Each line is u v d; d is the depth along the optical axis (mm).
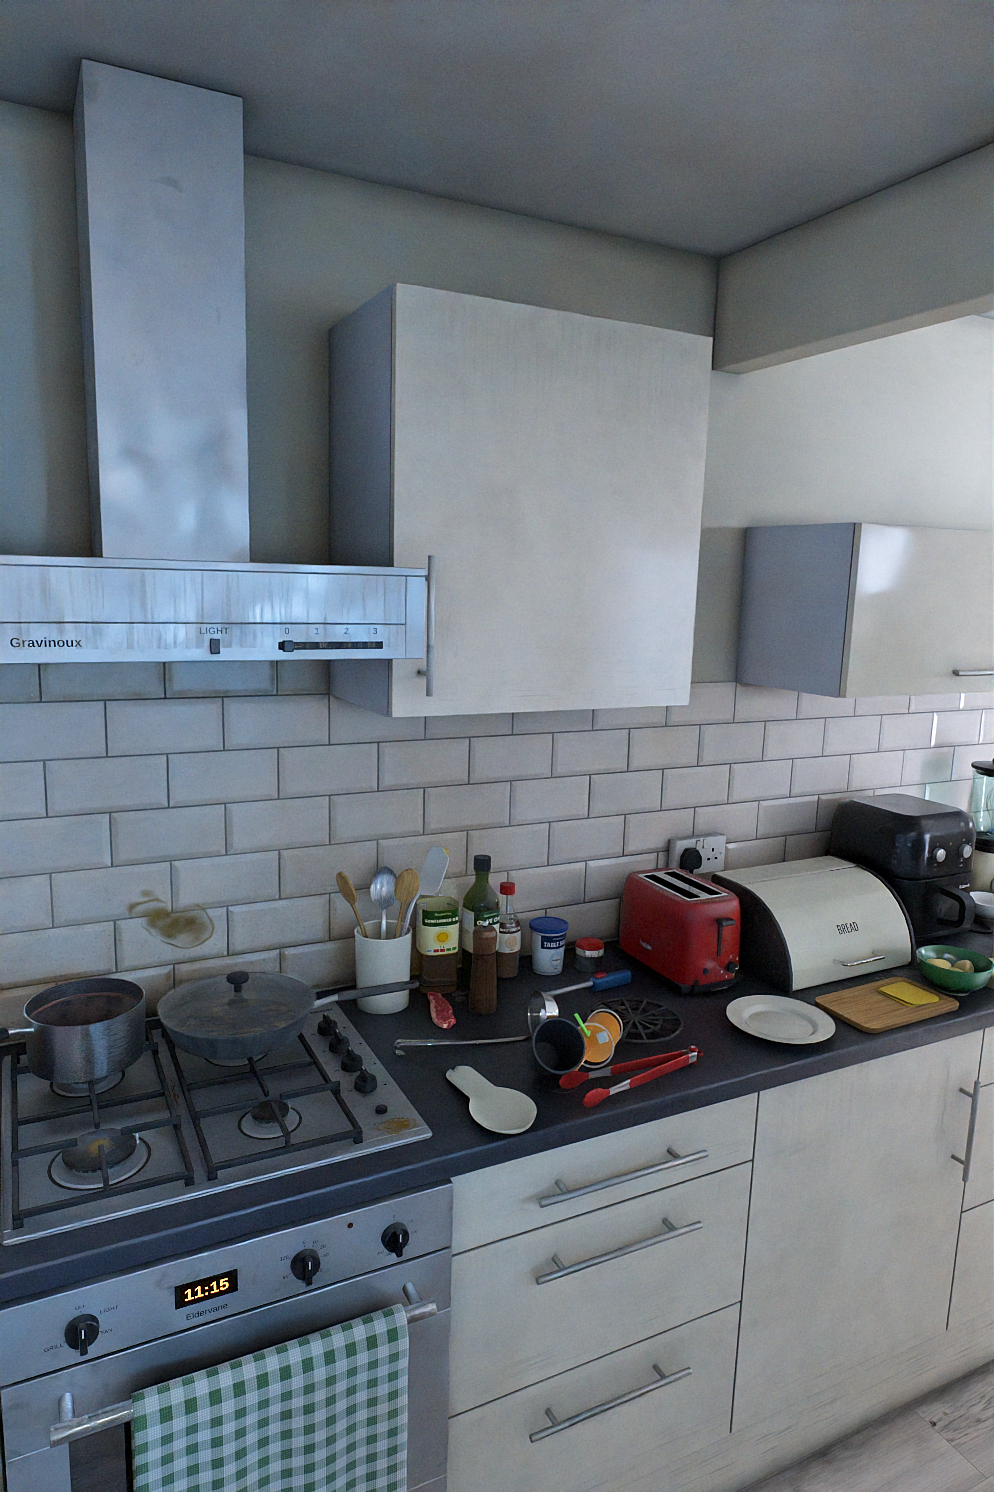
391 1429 1323
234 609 1255
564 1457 1620
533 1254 1514
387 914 1956
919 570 2010
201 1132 1381
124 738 1669
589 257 1921
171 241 1399
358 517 1623
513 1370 1536
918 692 2072
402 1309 1321
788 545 2097
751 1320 1777
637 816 2204
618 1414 1661
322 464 1751
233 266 1442
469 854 2022
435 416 1479
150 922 1740
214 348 1450
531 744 2042
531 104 1410
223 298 1443
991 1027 1959
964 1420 2028
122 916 1721
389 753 1898
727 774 2305
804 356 1941
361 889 1926
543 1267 1528
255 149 1588
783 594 2119
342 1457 1294
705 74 1313
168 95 1366
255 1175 1317
